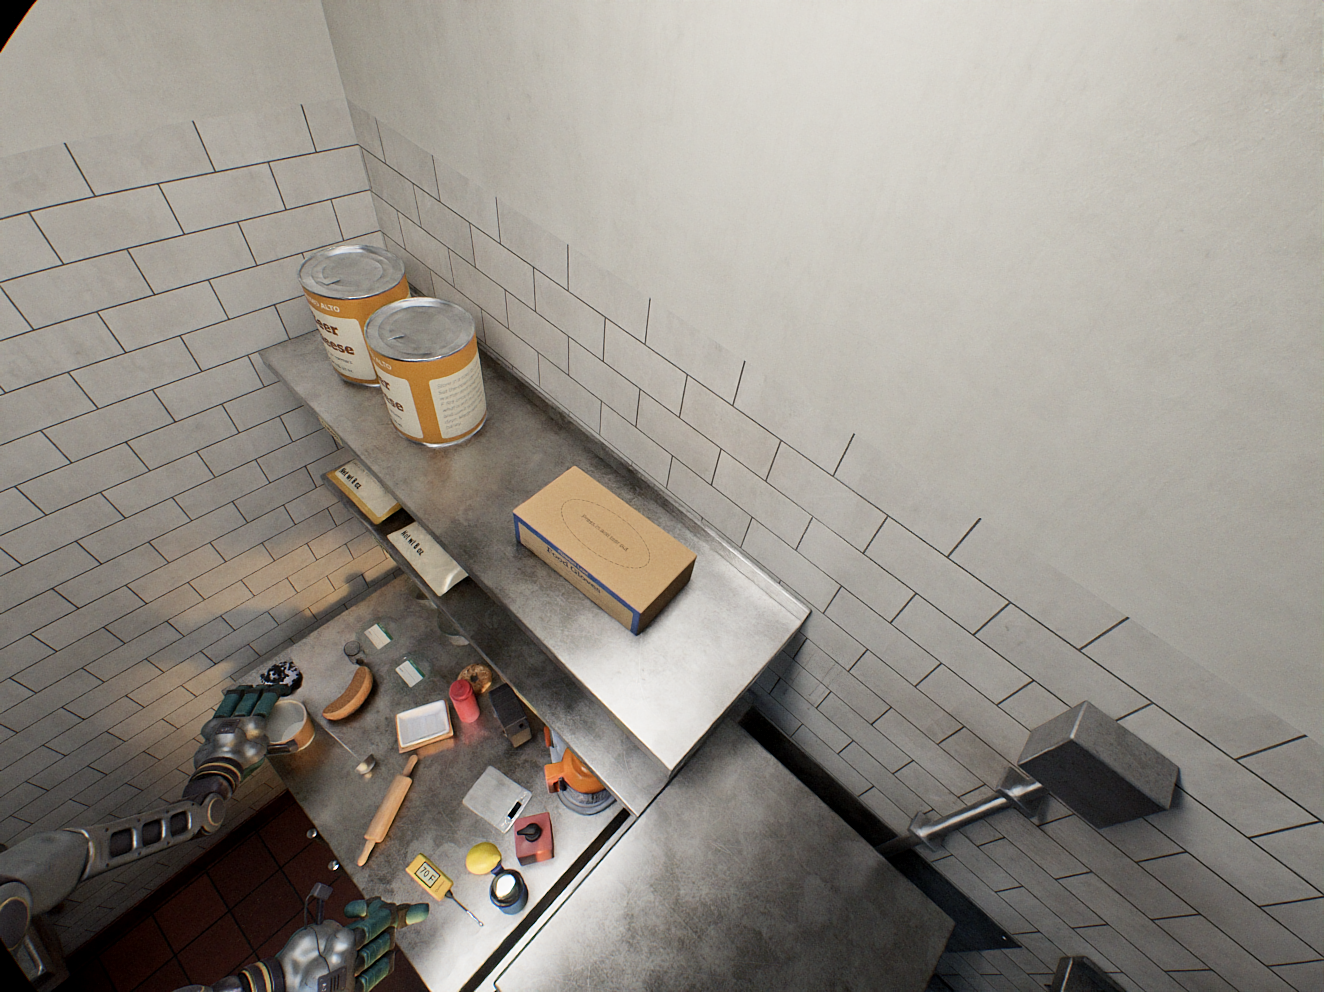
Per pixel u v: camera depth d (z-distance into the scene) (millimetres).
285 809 2103
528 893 1310
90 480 1034
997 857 893
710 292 682
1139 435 465
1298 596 450
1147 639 550
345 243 1123
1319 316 364
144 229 889
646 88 595
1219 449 434
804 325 620
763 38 495
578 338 904
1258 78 330
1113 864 736
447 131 848
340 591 1681
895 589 736
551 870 1362
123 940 1819
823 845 978
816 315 604
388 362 859
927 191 474
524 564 874
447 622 1695
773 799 1011
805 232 563
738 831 971
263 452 1250
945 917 939
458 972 1225
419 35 779
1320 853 546
